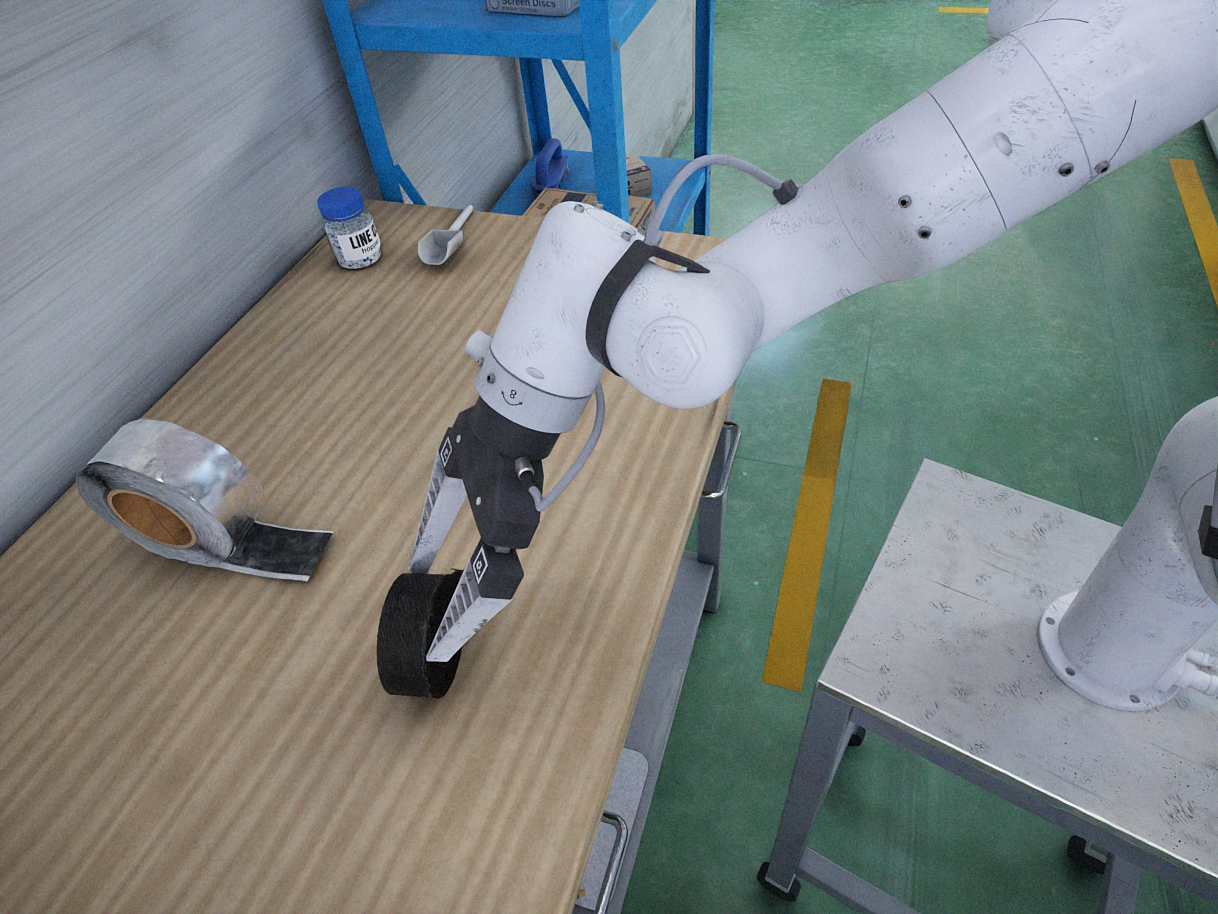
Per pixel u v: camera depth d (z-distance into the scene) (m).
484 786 0.597
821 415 2.082
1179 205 2.655
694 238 1.104
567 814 0.579
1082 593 0.726
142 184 0.891
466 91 1.541
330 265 1.119
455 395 0.908
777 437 2.038
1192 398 2.034
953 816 1.379
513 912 0.537
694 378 0.431
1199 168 2.809
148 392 0.949
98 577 0.760
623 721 0.627
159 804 0.605
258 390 0.939
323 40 1.131
